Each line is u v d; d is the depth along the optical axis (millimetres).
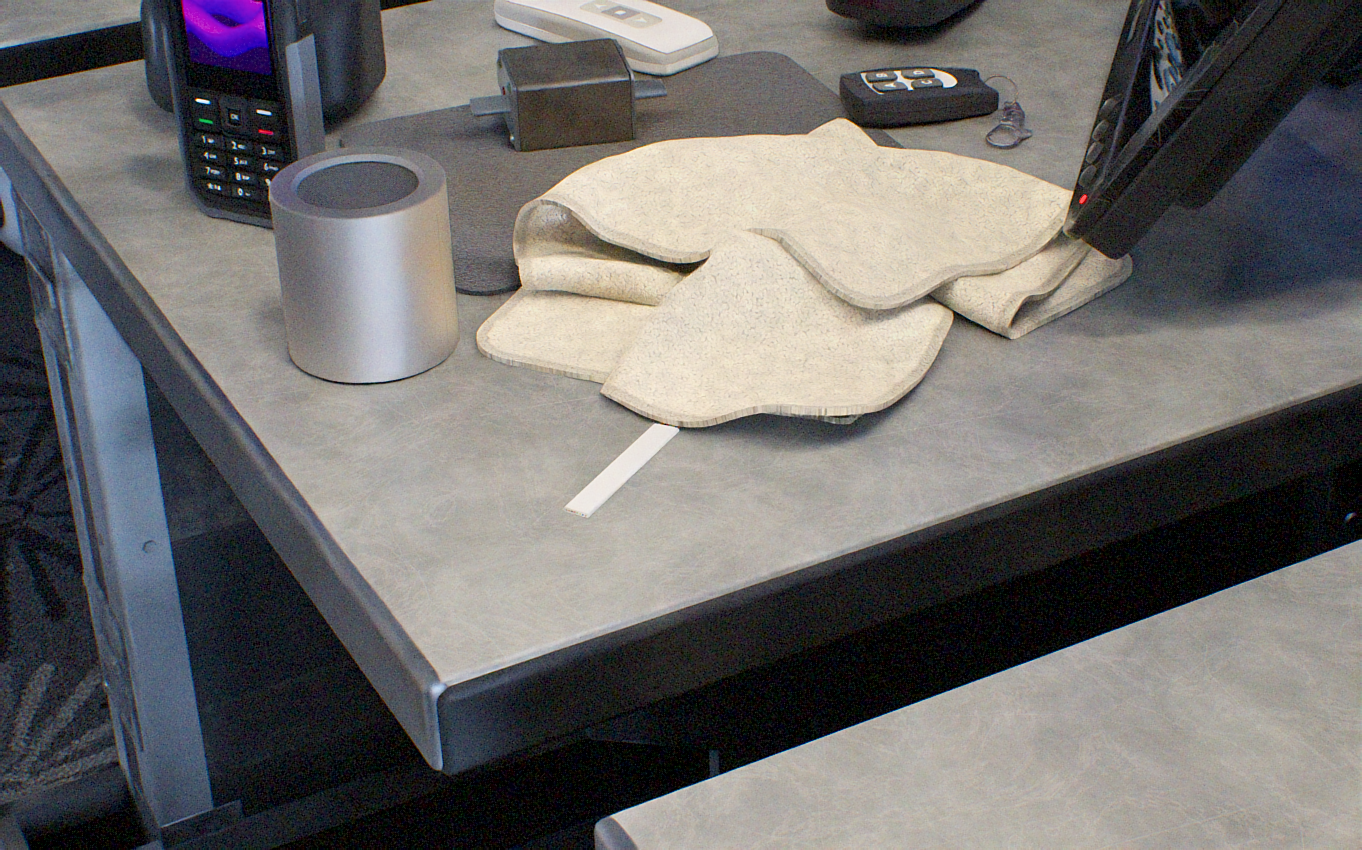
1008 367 822
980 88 1005
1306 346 831
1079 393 806
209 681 1340
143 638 1304
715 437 786
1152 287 872
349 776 1419
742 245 814
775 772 635
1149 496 781
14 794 1816
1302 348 830
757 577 716
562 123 980
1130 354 829
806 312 818
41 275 1219
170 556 1290
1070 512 766
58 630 2002
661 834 614
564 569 720
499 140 994
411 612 702
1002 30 1097
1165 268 885
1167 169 786
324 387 820
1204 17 821
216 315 868
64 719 1896
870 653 790
